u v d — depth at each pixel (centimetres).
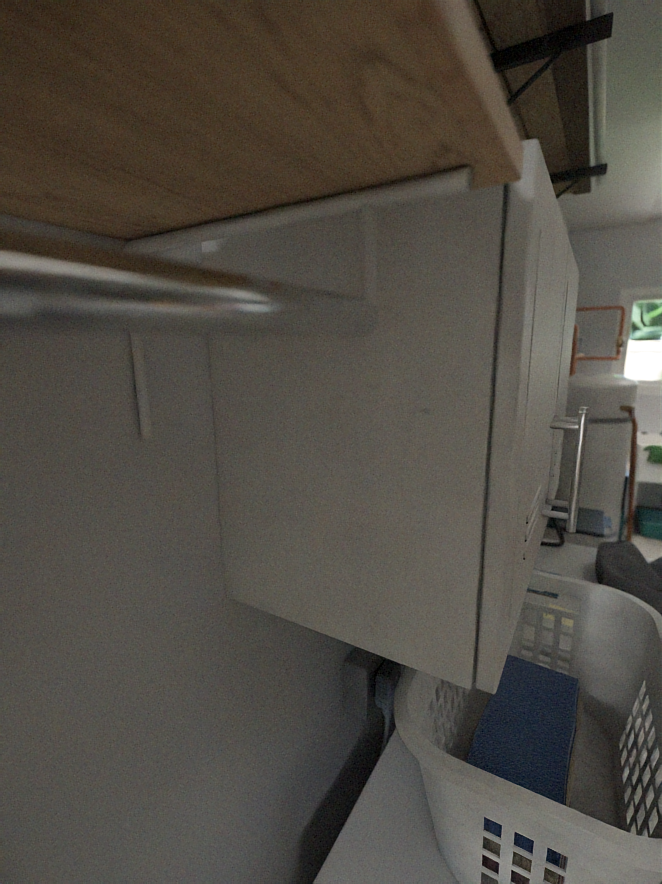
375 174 24.3
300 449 44.0
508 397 33.1
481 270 32.3
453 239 32.9
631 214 364.2
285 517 46.8
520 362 32.3
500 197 30.8
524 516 42.8
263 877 68.2
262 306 17.4
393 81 15.8
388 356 37.3
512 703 77.7
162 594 46.1
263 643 62.3
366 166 23.2
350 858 63.1
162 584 45.9
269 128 19.0
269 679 64.4
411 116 18.2
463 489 36.0
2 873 35.1
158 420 43.5
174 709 49.1
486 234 31.6
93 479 38.4
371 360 38.2
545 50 86.6
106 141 20.0
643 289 395.5
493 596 36.6
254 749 62.9
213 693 54.3
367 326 25.6
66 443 36.1
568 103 111.1
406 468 38.3
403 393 37.2
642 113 204.1
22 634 34.6
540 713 75.5
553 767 65.9
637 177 283.0
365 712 84.2
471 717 86.3
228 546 52.4
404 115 18.1
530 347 35.5
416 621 40.7
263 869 68.0
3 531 32.8
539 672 85.2
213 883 57.9
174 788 50.2
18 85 15.7
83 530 38.1
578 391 223.8
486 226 31.5
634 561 130.5
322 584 45.8
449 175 23.5
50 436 35.0
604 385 219.8
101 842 42.6
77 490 37.3
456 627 38.6
